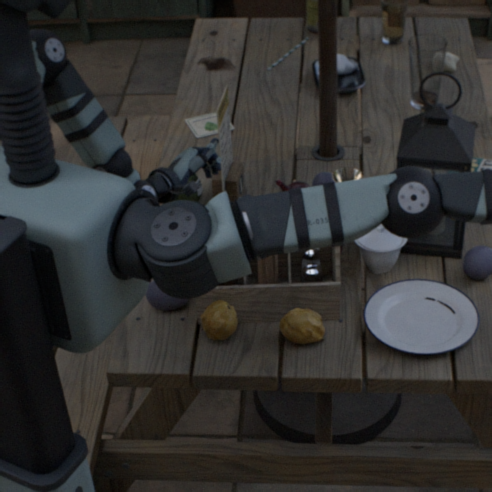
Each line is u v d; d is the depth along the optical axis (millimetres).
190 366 1761
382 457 2025
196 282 1305
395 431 2621
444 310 1806
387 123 2278
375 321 1778
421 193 1257
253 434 2648
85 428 2081
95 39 4332
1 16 1166
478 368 1704
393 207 1267
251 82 2449
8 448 1446
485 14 4051
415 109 2316
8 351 1288
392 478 2064
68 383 2178
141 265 1309
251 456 2054
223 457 2063
